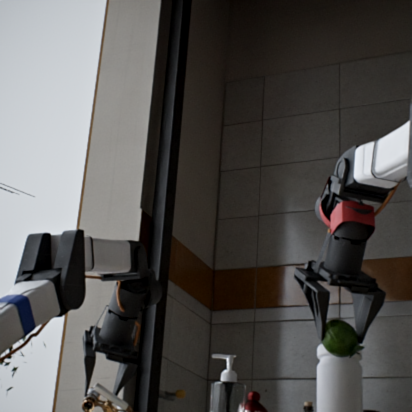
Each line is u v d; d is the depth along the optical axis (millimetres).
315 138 3040
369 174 1155
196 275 2837
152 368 2284
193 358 2746
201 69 3088
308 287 1259
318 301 1204
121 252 1392
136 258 1428
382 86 3011
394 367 2602
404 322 2645
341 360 1306
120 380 1445
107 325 1448
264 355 2792
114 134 2647
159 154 2627
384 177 1147
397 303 2678
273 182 3039
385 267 2741
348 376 1294
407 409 2537
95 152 2650
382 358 2629
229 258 2989
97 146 2656
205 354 2845
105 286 2435
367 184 1206
